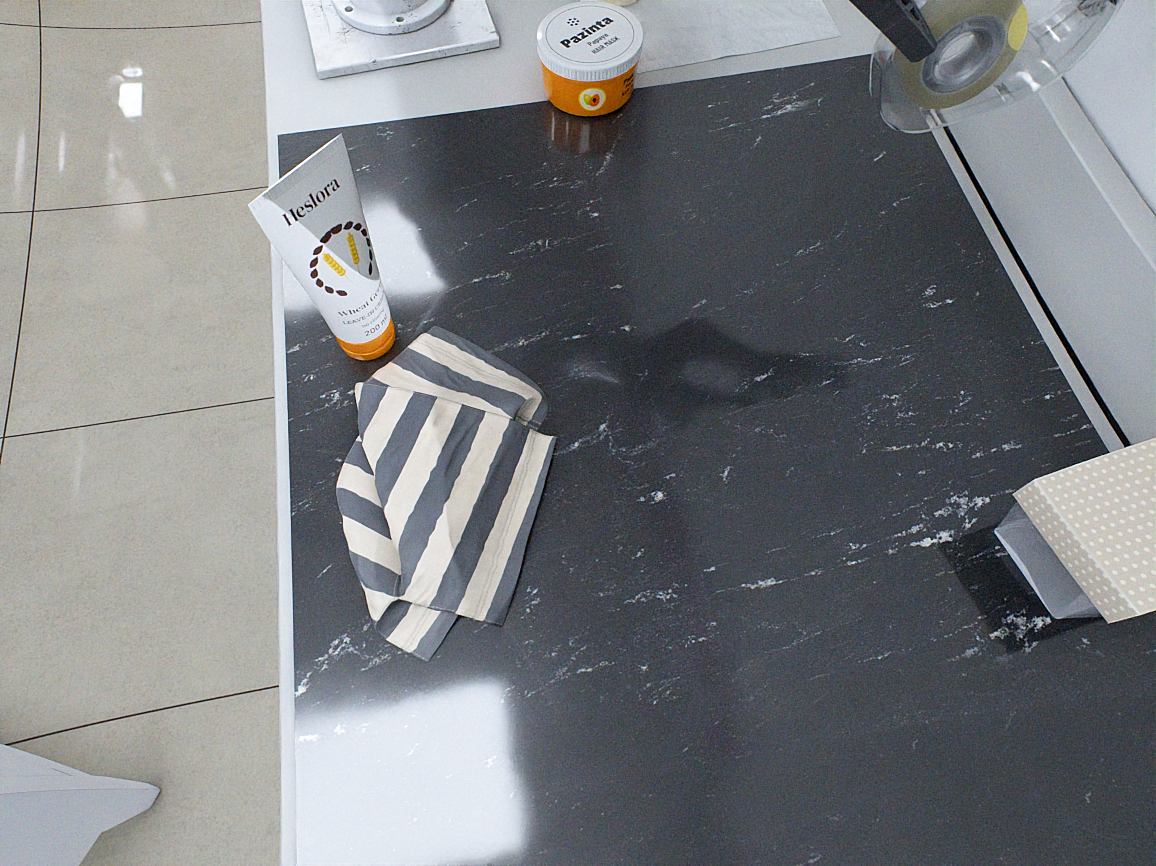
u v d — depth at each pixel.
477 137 0.737
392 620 0.532
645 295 0.656
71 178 1.884
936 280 0.661
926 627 0.533
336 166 0.493
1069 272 0.623
